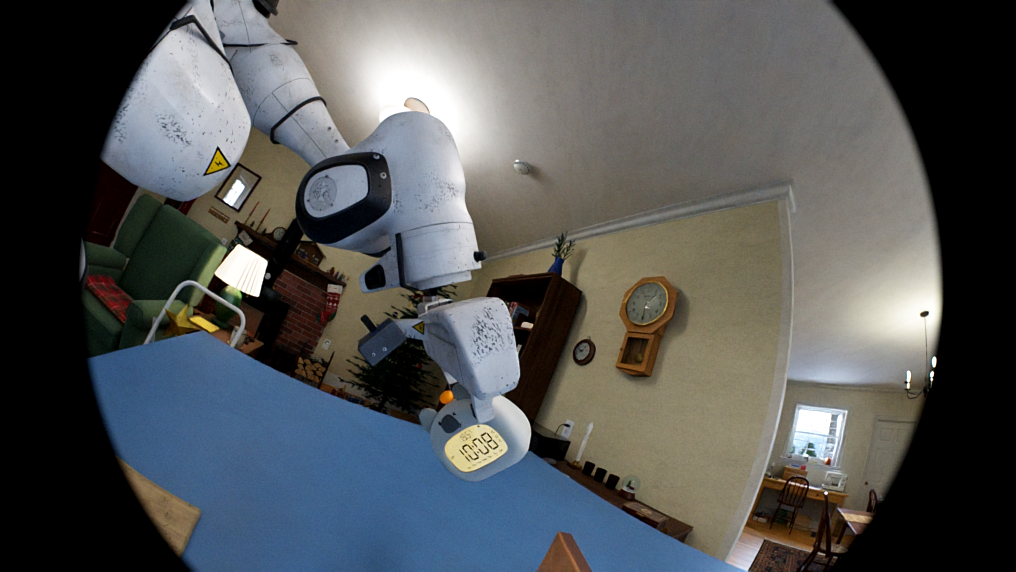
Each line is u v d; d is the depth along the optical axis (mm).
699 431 1054
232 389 405
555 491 712
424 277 241
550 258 2869
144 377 215
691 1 636
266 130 257
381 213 235
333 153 326
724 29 668
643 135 1374
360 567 206
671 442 1132
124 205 1337
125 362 193
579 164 1808
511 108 1568
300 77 241
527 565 327
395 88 1672
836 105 599
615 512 650
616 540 475
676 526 791
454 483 552
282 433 392
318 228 224
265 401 457
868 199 793
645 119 1274
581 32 971
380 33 1235
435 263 241
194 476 166
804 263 1504
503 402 287
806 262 1484
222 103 105
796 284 1737
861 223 930
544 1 881
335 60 1498
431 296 331
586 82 1218
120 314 575
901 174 527
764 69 711
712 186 1445
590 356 1808
